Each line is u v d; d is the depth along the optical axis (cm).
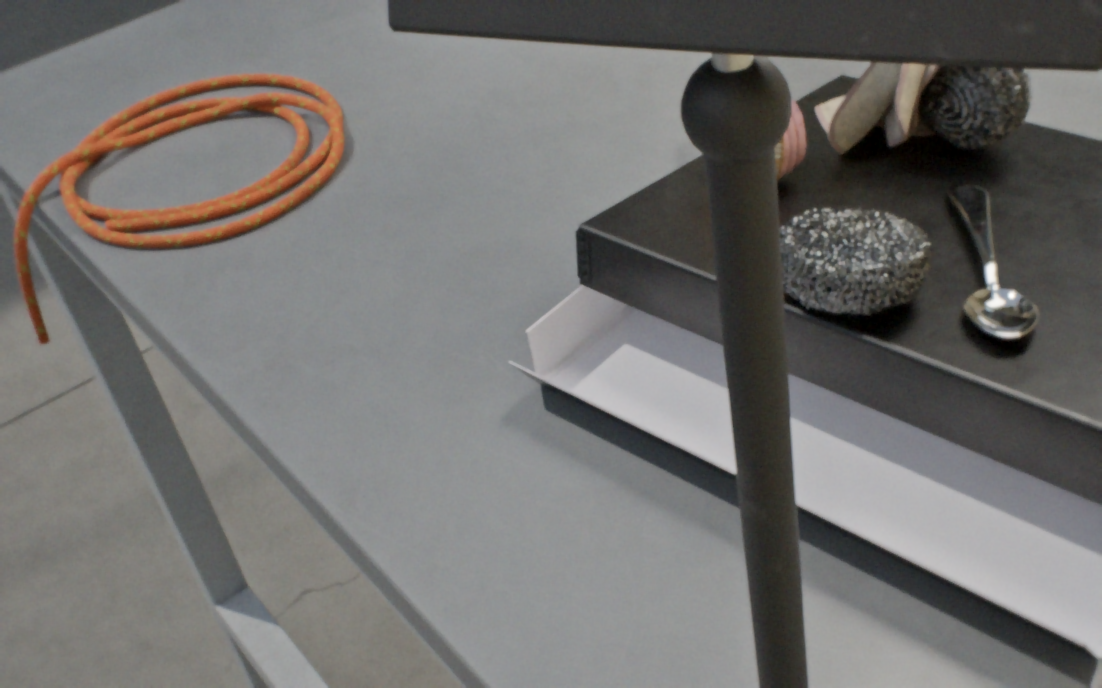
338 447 85.5
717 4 31.5
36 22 361.5
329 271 100.1
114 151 117.7
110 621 201.2
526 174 106.1
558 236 99.3
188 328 97.2
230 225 104.8
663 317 83.3
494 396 87.0
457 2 34.1
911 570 71.9
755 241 36.3
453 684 183.4
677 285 81.2
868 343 73.1
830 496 76.3
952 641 68.3
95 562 210.7
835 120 88.8
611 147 107.3
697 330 81.7
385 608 195.1
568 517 78.2
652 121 109.3
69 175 112.1
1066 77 105.0
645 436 82.3
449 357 90.6
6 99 127.4
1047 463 68.8
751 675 68.4
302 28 130.6
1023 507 73.8
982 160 89.3
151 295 100.9
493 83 117.6
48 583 208.8
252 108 119.5
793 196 86.6
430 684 184.0
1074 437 67.0
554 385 81.8
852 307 72.8
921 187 86.7
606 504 78.5
